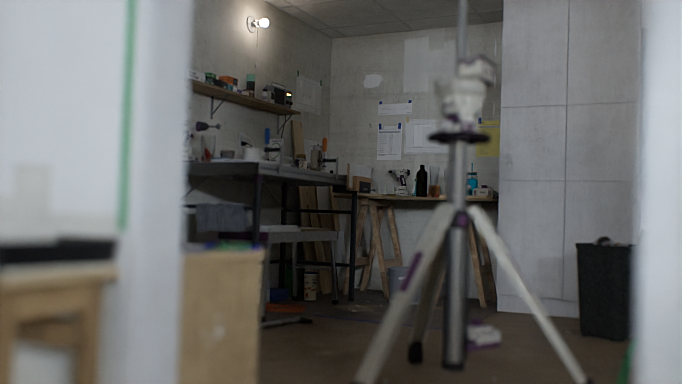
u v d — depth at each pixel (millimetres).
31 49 1623
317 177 4147
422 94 5419
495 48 5173
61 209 1554
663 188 965
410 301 2200
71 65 1560
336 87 5767
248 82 4566
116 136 1488
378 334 2167
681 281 950
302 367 2652
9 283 1198
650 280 968
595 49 4251
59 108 1571
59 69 1577
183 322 1653
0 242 1189
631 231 4111
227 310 1818
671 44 969
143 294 1442
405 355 2947
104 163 1501
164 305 1503
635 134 4125
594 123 4233
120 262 1448
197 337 1704
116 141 1488
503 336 3508
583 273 3565
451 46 5330
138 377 1433
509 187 4450
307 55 5422
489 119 5169
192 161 3826
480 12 4935
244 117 4634
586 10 4285
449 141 2406
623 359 3014
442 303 4789
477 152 5197
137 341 1436
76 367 1411
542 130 4372
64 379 1525
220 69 4379
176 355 1550
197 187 4184
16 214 1620
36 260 1258
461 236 2363
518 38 4468
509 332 3640
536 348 3208
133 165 1445
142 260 1440
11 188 1632
